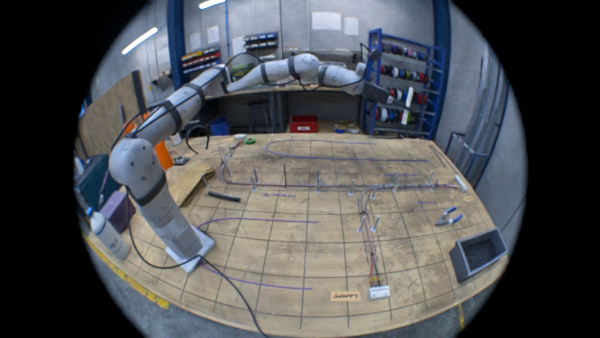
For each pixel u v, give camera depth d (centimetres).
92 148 94.4
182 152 88.1
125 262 32.7
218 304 30.6
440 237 41.3
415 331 66.9
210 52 225.8
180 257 37.0
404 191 59.0
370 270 36.8
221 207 55.9
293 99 278.6
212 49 209.7
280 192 61.5
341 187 62.5
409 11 161.1
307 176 68.0
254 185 61.5
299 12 191.2
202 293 32.2
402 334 68.4
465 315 57.4
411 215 49.9
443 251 37.3
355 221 50.4
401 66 225.0
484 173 140.9
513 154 85.9
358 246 43.6
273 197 59.6
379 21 185.7
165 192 30.1
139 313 64.9
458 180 58.2
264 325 27.7
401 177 65.4
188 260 34.4
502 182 106.0
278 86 208.0
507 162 97.2
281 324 28.1
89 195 65.5
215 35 210.8
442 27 150.5
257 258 41.7
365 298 31.8
